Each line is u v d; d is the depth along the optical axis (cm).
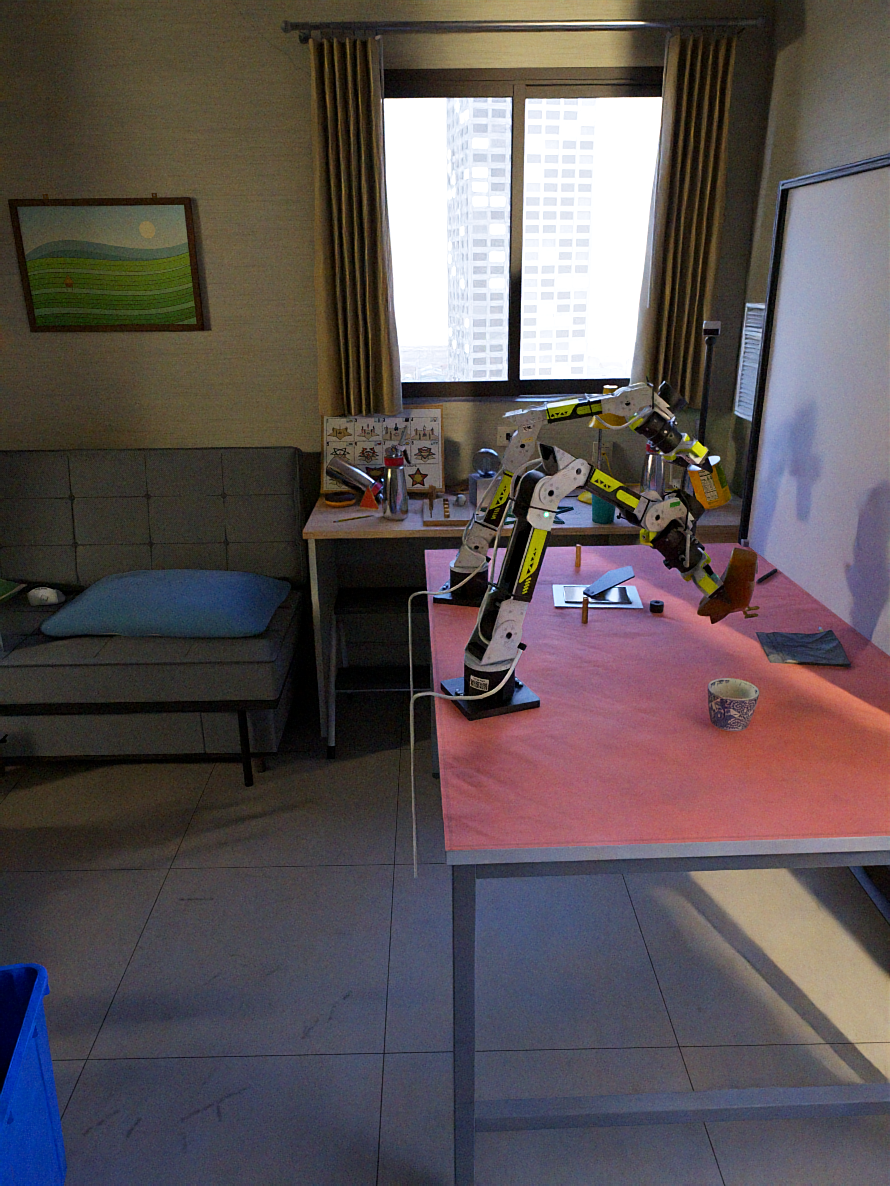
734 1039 176.5
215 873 227.9
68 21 270.3
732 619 195.2
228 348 305.6
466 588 206.0
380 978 193.0
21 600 295.7
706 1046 175.0
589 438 318.8
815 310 203.6
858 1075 168.3
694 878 223.8
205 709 256.4
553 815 125.0
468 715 151.7
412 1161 153.0
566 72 276.9
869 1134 156.7
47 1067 140.7
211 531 302.5
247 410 313.3
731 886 220.7
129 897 219.4
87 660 251.4
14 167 284.4
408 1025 180.8
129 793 264.0
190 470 299.4
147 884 224.1
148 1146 156.2
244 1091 166.6
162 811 254.9
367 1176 150.5
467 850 117.8
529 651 179.8
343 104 271.0
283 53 274.2
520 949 200.9
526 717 152.9
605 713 154.0
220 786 267.1
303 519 309.9
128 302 298.9
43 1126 138.0
